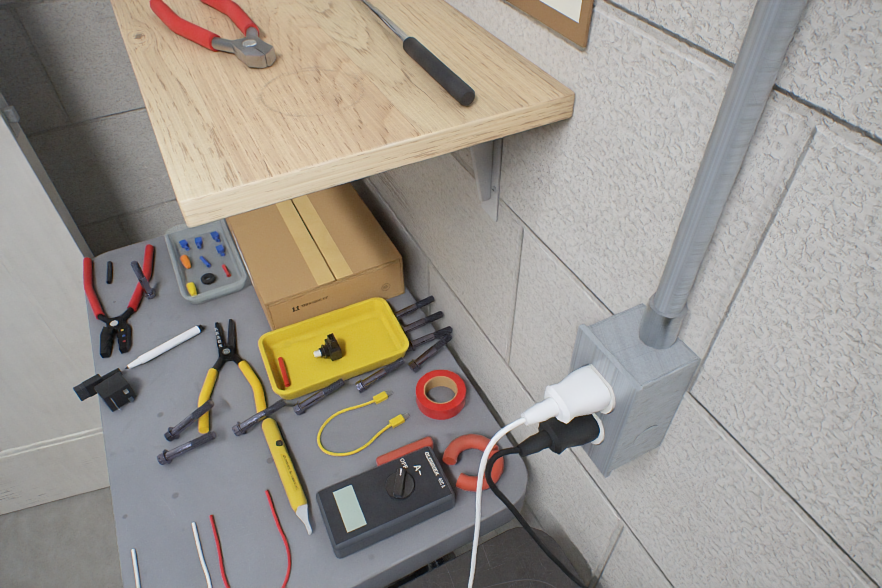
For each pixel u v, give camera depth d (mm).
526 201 513
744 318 335
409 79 416
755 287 321
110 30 1000
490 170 544
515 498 642
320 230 852
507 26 450
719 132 283
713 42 294
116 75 1047
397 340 792
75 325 1091
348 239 838
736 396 362
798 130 269
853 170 253
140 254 928
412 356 780
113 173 1152
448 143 378
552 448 414
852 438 298
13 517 1408
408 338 801
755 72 257
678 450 435
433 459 643
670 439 439
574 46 388
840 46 241
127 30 483
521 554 601
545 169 469
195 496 649
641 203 381
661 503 480
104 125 1090
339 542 582
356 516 600
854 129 247
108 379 727
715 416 385
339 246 828
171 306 849
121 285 881
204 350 792
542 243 512
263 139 364
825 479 322
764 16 243
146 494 652
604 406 389
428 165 689
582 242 456
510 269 586
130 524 629
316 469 670
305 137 365
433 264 792
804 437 325
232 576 590
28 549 1355
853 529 316
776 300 312
